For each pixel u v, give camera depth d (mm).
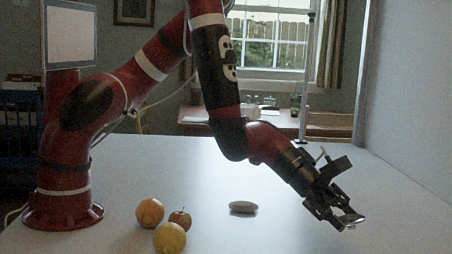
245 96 3571
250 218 1280
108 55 3436
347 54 3565
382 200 1494
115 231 1147
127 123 3546
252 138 1057
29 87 3268
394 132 1931
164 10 3402
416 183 1705
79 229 1147
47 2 1011
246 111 2901
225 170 1734
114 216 1240
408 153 1797
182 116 2914
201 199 1408
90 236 1111
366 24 2202
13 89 2922
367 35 2202
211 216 1279
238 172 1717
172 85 3514
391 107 1972
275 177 1680
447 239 1213
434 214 1393
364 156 2080
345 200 1091
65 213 1154
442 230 1272
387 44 2043
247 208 1317
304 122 2257
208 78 1029
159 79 1289
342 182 1666
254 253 1071
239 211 1328
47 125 1127
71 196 1156
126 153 1898
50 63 1044
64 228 1127
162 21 3417
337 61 3403
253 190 1521
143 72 1261
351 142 2340
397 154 1894
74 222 1149
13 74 3369
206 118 2859
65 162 1122
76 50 1154
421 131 1701
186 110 3160
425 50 1698
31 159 2847
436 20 1628
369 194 1547
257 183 1598
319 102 3623
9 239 1072
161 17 3411
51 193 1143
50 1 1022
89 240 1090
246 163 1849
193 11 1037
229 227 1211
